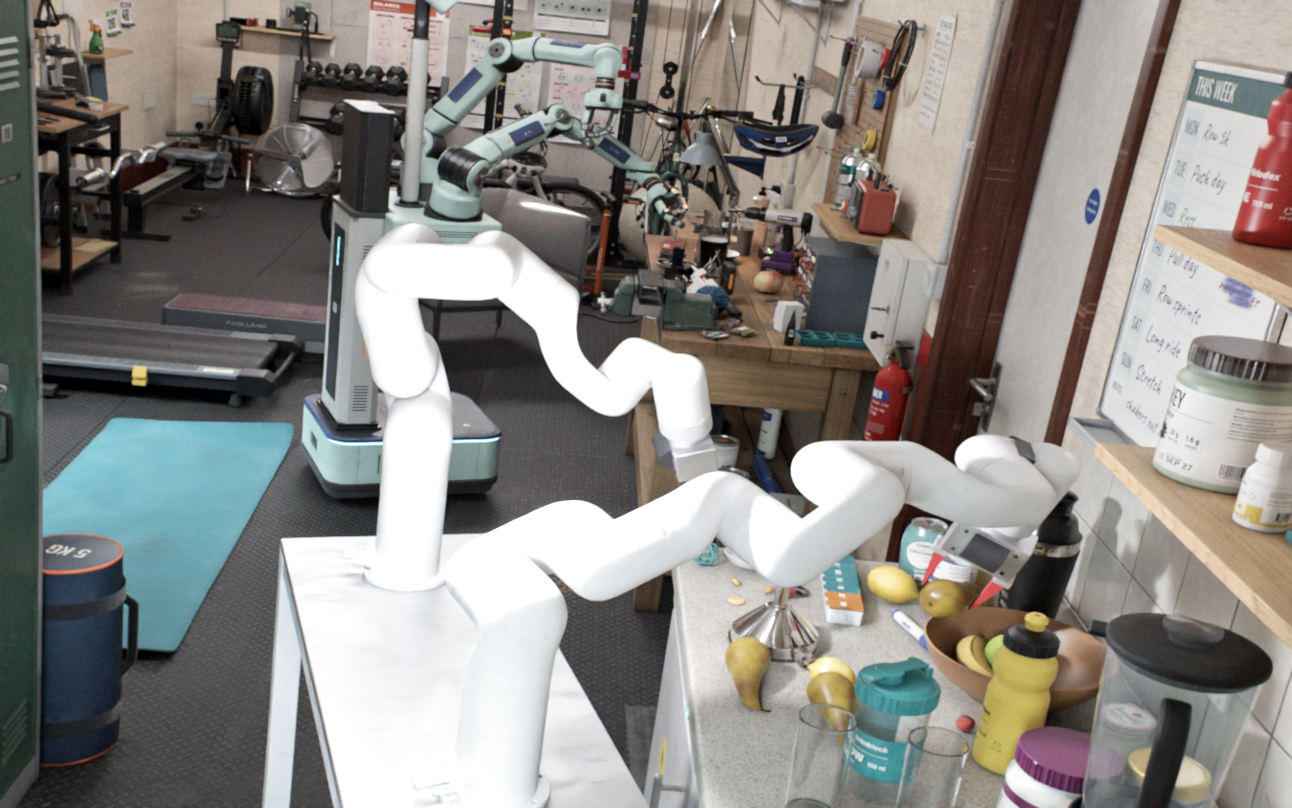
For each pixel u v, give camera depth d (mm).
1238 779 1810
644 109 6489
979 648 2085
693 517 1674
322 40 10125
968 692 1998
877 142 4264
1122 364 2292
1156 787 1358
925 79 3881
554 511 1727
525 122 4548
